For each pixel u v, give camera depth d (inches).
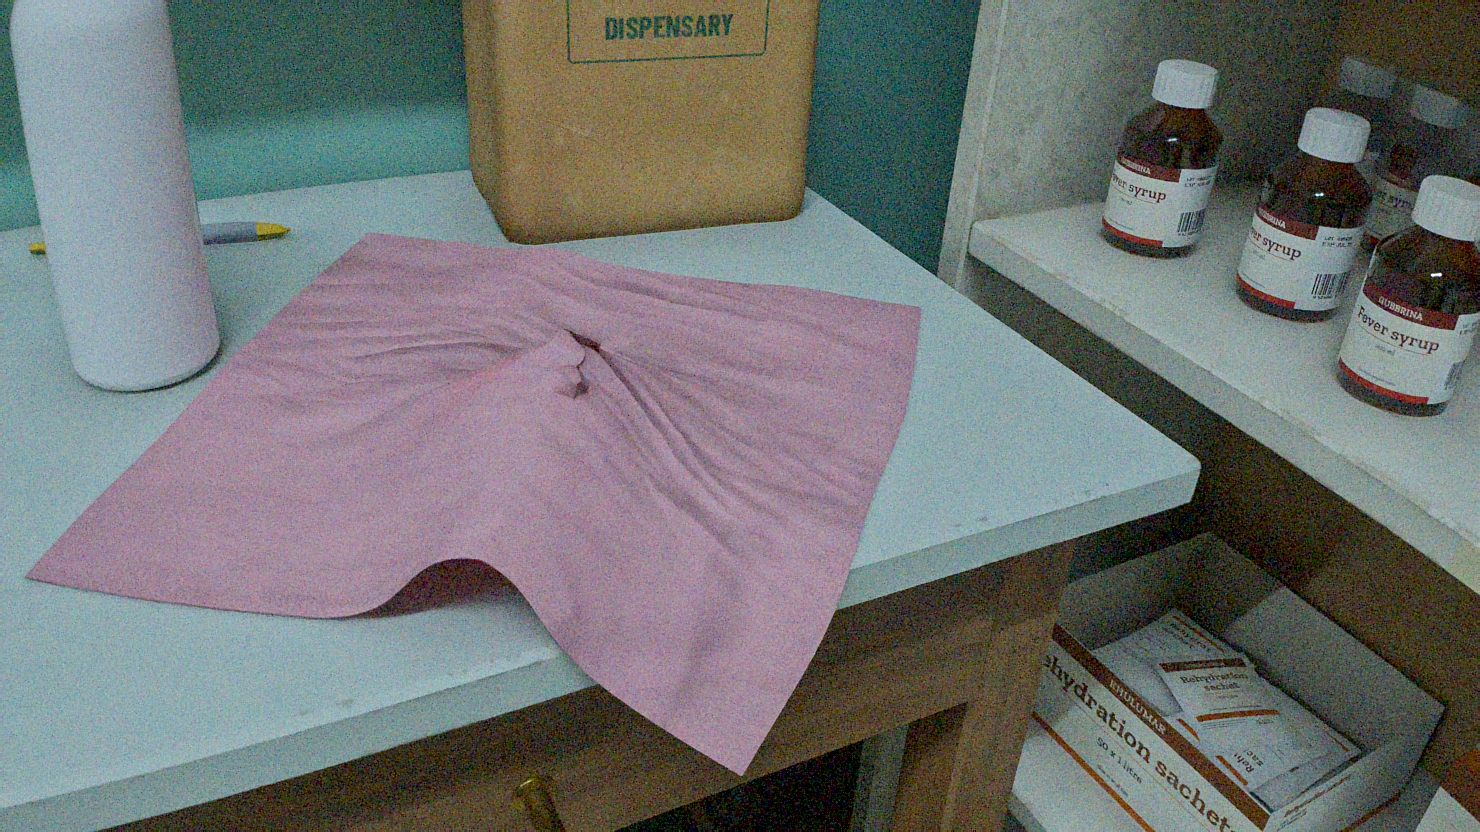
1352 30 28.63
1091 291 23.72
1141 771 28.30
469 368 19.72
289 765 14.08
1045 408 21.22
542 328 22.44
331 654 14.84
